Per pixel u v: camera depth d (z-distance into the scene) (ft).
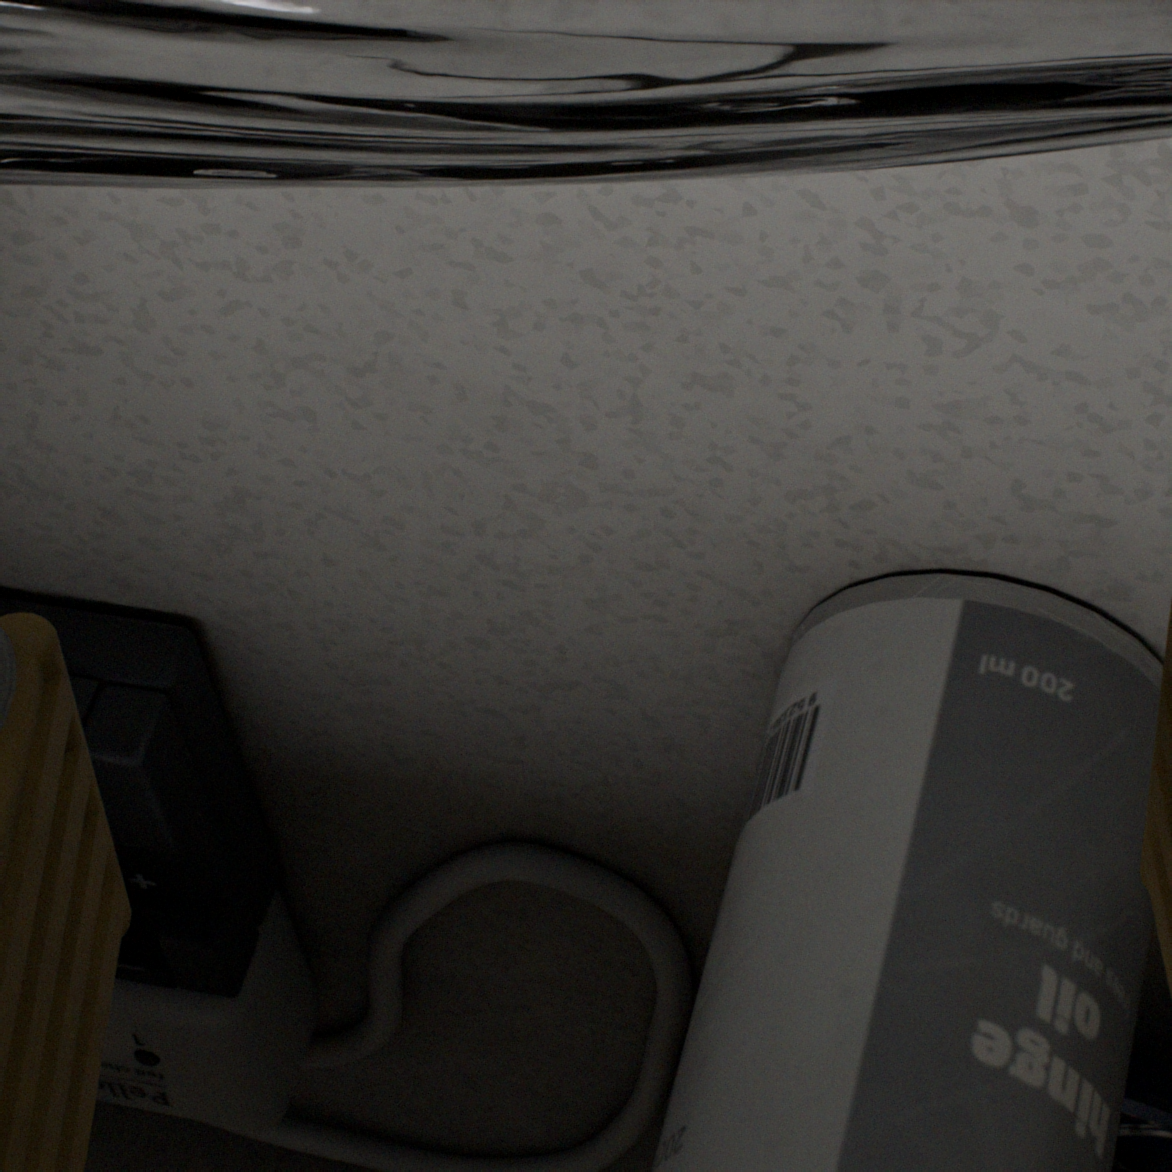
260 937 1.604
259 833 1.568
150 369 1.285
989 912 1.156
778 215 1.103
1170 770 0.511
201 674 1.450
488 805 1.517
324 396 1.268
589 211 1.128
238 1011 1.583
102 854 0.534
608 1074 1.737
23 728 0.490
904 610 1.245
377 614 1.397
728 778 1.435
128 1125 1.942
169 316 1.250
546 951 1.631
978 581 1.244
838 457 1.211
